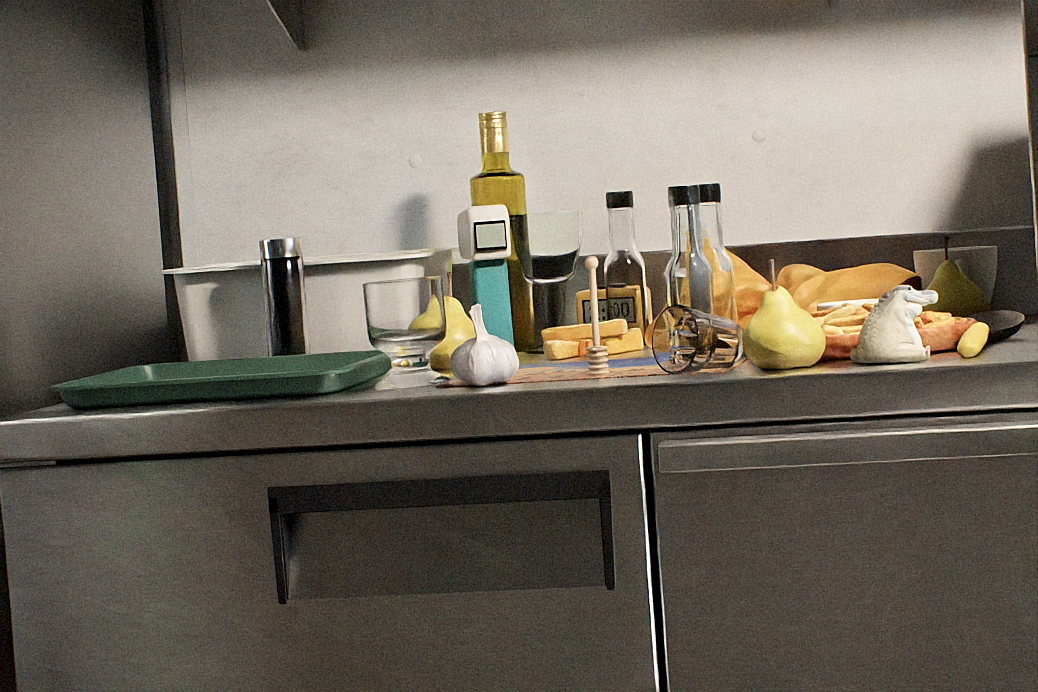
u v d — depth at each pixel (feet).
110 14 9.857
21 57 8.977
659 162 10.132
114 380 8.930
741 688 7.811
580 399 7.809
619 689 7.861
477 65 10.235
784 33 10.012
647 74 10.117
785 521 7.753
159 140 10.483
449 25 10.244
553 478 7.847
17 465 8.161
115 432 8.079
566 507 7.955
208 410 8.025
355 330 9.442
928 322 8.297
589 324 9.199
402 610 7.966
